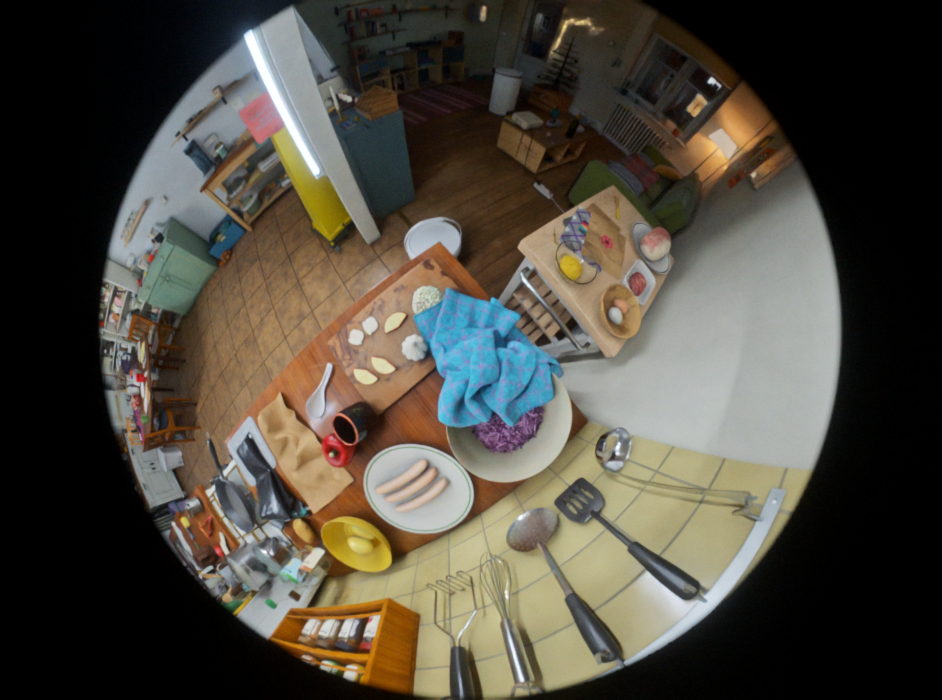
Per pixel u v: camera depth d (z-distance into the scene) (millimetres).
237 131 650
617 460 312
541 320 1032
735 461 103
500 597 168
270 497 334
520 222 1660
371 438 459
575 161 1936
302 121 440
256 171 1115
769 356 128
